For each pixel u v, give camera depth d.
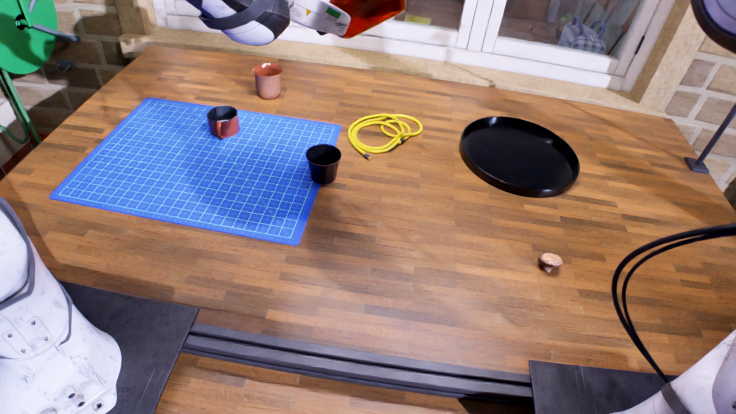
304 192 0.981
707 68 1.440
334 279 0.818
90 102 1.187
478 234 0.934
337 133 1.158
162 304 0.693
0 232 0.323
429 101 1.328
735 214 1.067
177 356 0.632
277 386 0.660
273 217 0.917
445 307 0.793
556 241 0.938
